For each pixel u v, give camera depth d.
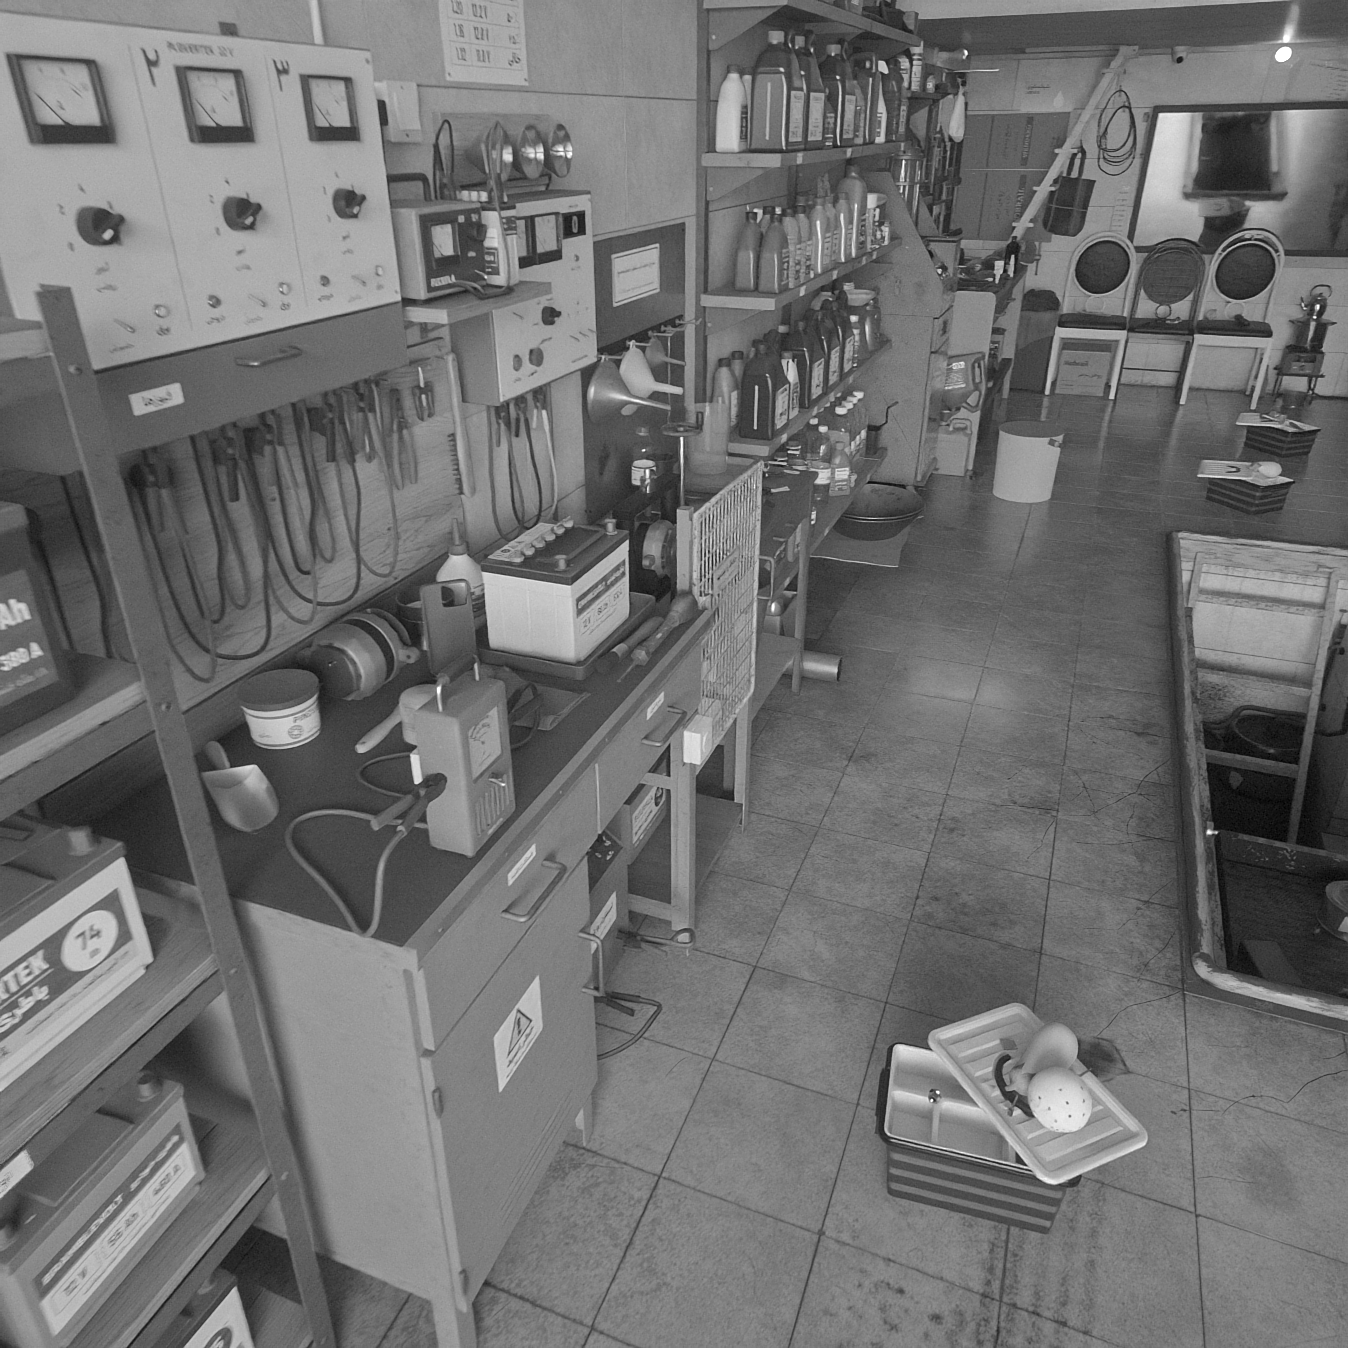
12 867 1.099
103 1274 1.229
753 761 3.122
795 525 2.929
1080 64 6.901
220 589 1.515
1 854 1.112
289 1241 1.452
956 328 5.468
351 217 1.406
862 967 2.360
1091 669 3.646
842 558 4.570
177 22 1.359
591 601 1.836
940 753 3.161
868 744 3.207
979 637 3.876
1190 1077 2.095
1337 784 4.376
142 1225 1.276
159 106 1.132
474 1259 1.533
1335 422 6.589
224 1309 1.450
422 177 1.658
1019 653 3.757
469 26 1.917
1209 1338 1.655
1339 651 4.628
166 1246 1.290
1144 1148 1.951
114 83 1.081
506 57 2.041
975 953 2.400
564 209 2.148
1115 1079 2.089
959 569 4.469
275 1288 1.723
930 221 5.087
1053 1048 1.864
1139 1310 1.691
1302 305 6.866
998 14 4.394
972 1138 1.858
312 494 1.637
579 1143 1.956
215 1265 1.319
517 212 1.985
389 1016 1.288
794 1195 1.862
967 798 2.950
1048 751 3.171
